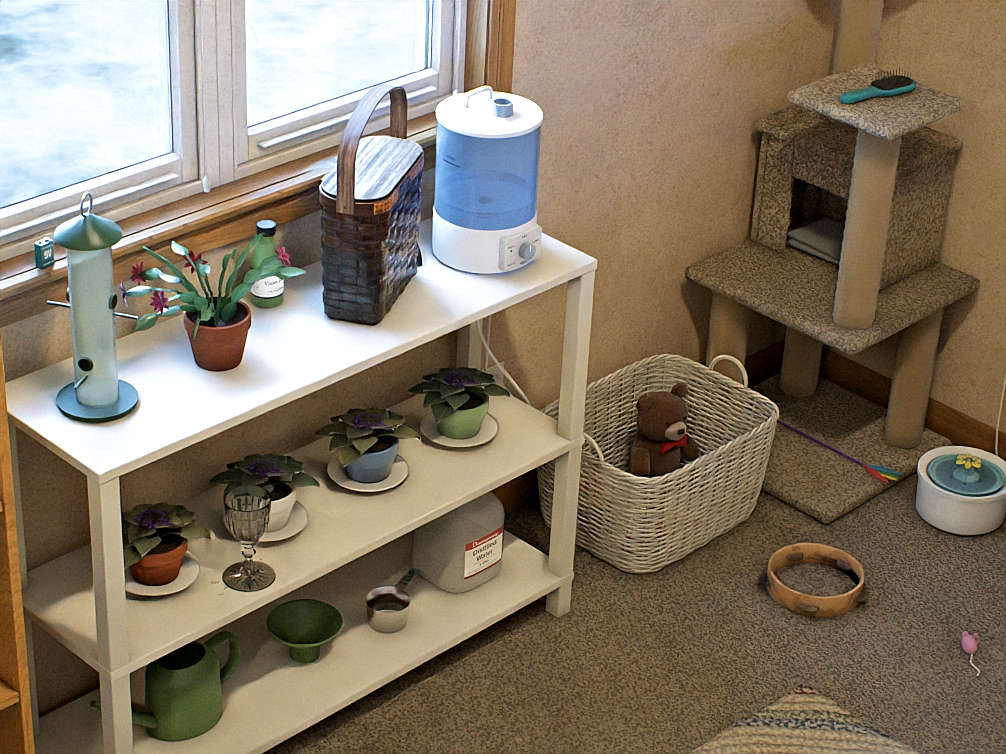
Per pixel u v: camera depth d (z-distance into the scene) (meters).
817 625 4.397
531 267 3.957
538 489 4.642
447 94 4.143
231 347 3.562
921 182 4.633
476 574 4.263
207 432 3.442
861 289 4.490
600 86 4.365
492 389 4.132
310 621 4.096
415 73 4.077
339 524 3.892
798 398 5.100
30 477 3.685
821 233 4.883
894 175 4.380
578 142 4.385
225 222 3.758
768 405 4.646
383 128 4.042
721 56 4.616
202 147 3.740
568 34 4.232
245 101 3.783
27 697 3.431
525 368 4.555
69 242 3.293
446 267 3.942
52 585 3.697
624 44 4.367
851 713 4.161
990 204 4.733
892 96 4.348
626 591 4.469
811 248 4.824
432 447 4.126
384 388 4.255
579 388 4.119
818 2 4.794
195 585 3.715
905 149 4.617
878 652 4.329
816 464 4.855
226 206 3.734
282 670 4.037
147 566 3.654
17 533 3.627
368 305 3.711
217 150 3.768
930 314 4.660
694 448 4.762
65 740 3.840
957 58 4.667
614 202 4.549
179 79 3.658
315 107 3.924
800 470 4.830
